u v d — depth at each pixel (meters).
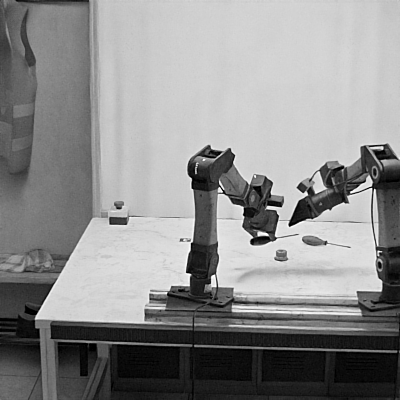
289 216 3.805
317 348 2.823
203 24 3.630
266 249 3.469
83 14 4.176
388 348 2.769
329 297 2.918
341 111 3.684
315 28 3.609
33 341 4.270
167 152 3.768
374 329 2.791
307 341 2.777
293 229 3.695
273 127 3.715
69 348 4.558
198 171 2.781
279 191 3.778
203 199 2.809
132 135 3.764
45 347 2.882
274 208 3.796
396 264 2.811
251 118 3.711
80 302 2.976
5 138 4.204
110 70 3.702
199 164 2.780
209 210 2.812
